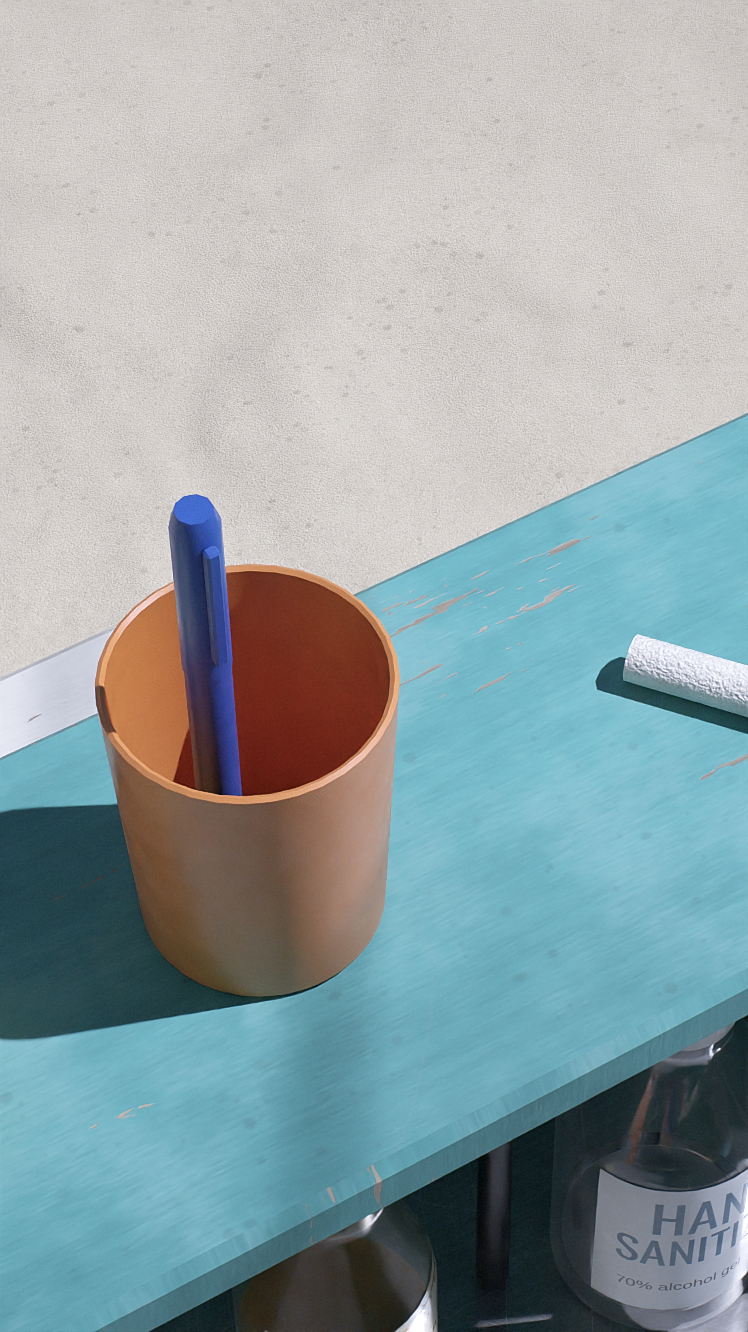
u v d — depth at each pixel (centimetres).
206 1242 69.2
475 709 78.0
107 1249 69.1
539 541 81.2
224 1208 69.7
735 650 79.0
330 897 70.4
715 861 75.1
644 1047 72.6
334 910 70.9
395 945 73.8
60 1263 69.0
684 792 76.3
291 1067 71.9
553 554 81.0
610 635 79.3
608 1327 97.2
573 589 80.2
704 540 81.1
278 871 68.7
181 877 69.5
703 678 77.1
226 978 72.4
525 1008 72.7
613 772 76.7
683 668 77.3
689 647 79.0
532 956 73.6
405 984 73.2
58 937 74.1
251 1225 69.4
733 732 77.4
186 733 73.5
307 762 74.8
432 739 77.4
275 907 69.8
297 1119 71.0
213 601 64.7
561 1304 97.7
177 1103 71.3
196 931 71.2
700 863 75.1
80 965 73.6
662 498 82.0
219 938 71.0
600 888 74.7
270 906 69.8
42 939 74.1
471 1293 98.0
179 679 72.1
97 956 73.8
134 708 71.2
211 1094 71.5
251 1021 72.6
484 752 77.2
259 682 73.1
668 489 82.2
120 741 67.5
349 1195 70.2
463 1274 98.4
